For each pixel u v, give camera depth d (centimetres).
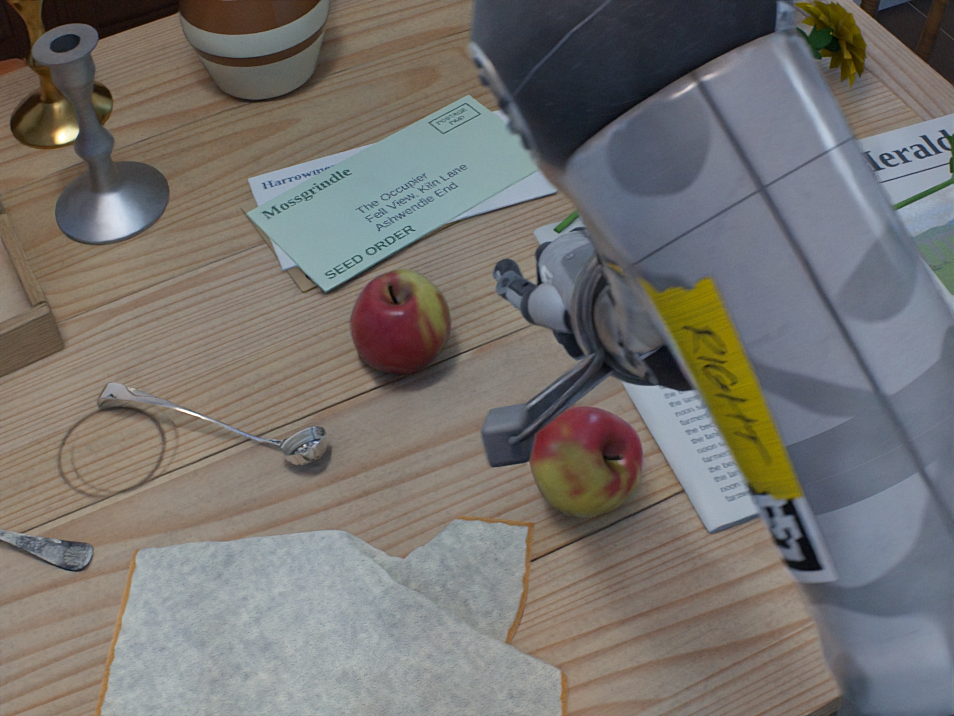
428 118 105.0
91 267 96.4
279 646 75.1
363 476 83.4
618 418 78.2
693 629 75.6
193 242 97.7
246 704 73.0
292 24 101.6
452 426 85.8
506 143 102.7
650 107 25.7
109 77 111.8
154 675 74.2
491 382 88.0
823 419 25.8
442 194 99.1
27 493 83.1
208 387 88.5
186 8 101.5
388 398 87.4
